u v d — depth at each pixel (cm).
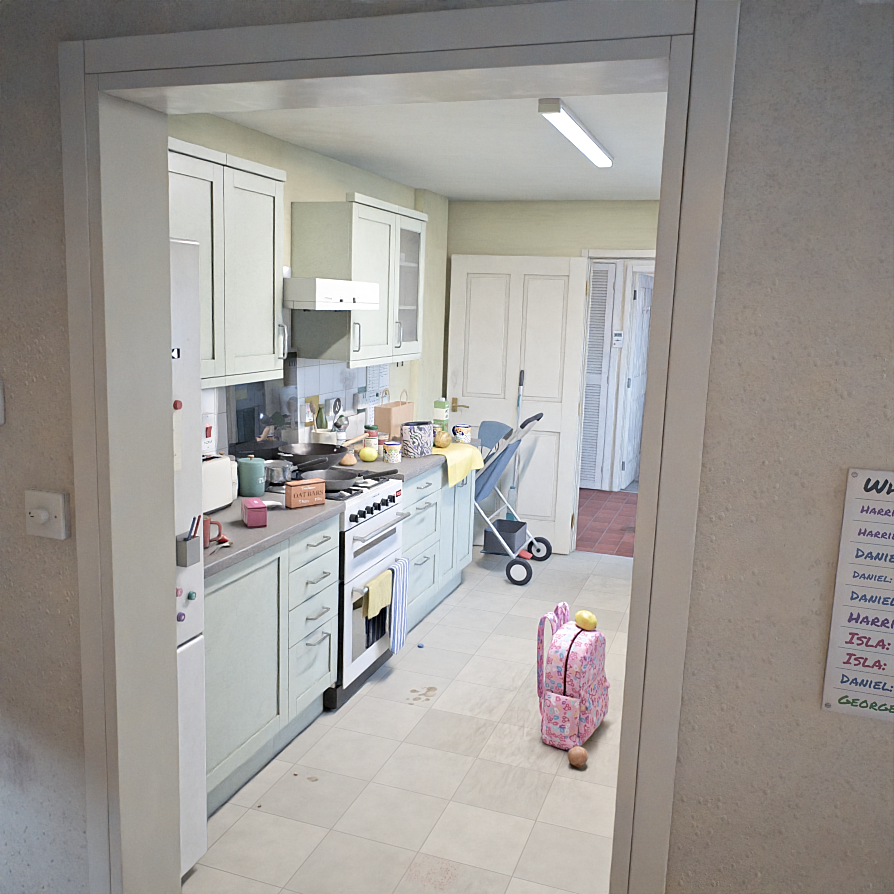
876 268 108.7
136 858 169.1
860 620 114.6
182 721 240.0
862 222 108.5
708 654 122.8
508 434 560.1
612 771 319.1
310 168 410.4
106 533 154.6
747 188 112.4
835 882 121.4
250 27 131.0
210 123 334.1
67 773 168.5
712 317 114.7
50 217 150.6
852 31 105.8
